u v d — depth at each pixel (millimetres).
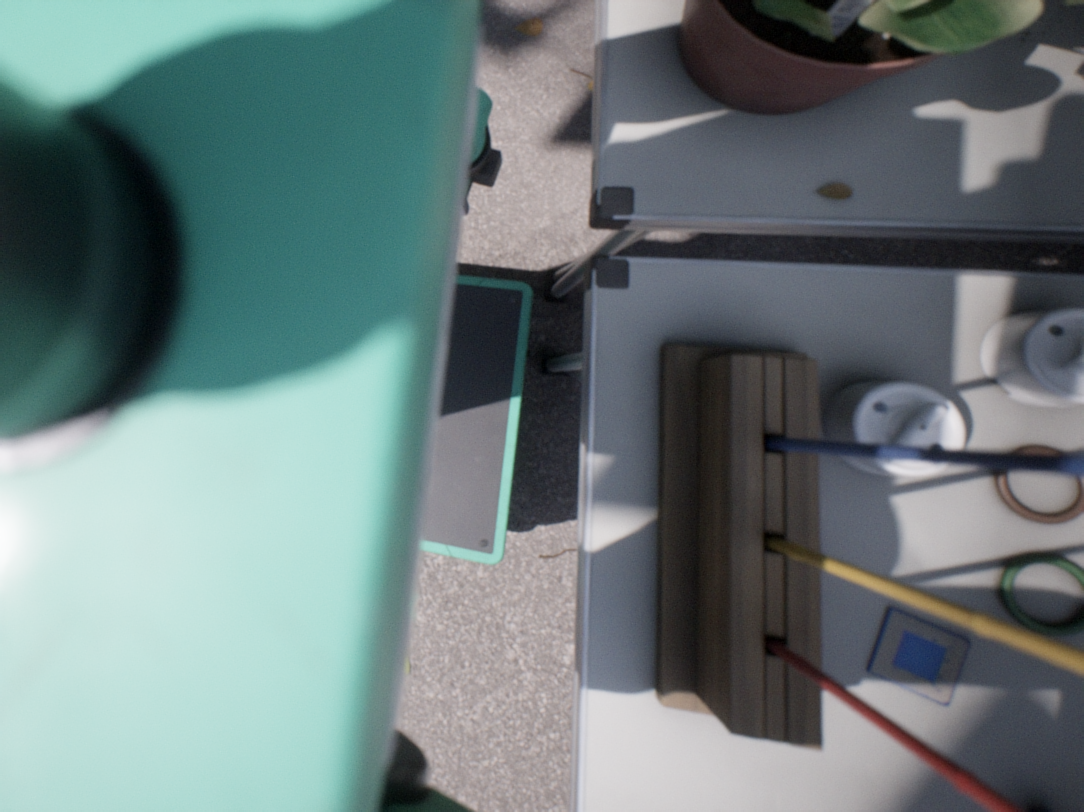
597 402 643
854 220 612
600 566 623
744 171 639
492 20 1424
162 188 137
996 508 560
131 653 128
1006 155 591
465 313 1121
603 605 619
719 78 610
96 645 129
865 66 494
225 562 126
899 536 573
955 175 598
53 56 150
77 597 132
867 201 612
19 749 130
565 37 1383
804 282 615
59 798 127
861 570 402
